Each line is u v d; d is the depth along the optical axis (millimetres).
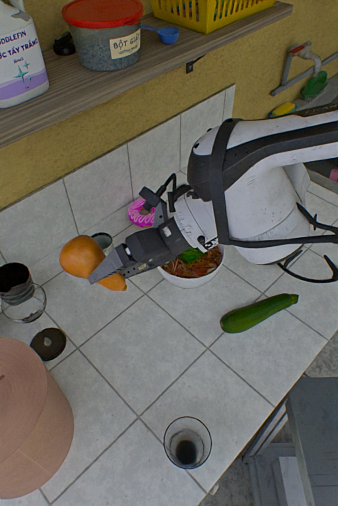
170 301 879
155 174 1119
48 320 852
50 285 916
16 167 782
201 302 876
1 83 522
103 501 624
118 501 624
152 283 914
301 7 1207
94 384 754
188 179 418
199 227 513
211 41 701
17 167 784
